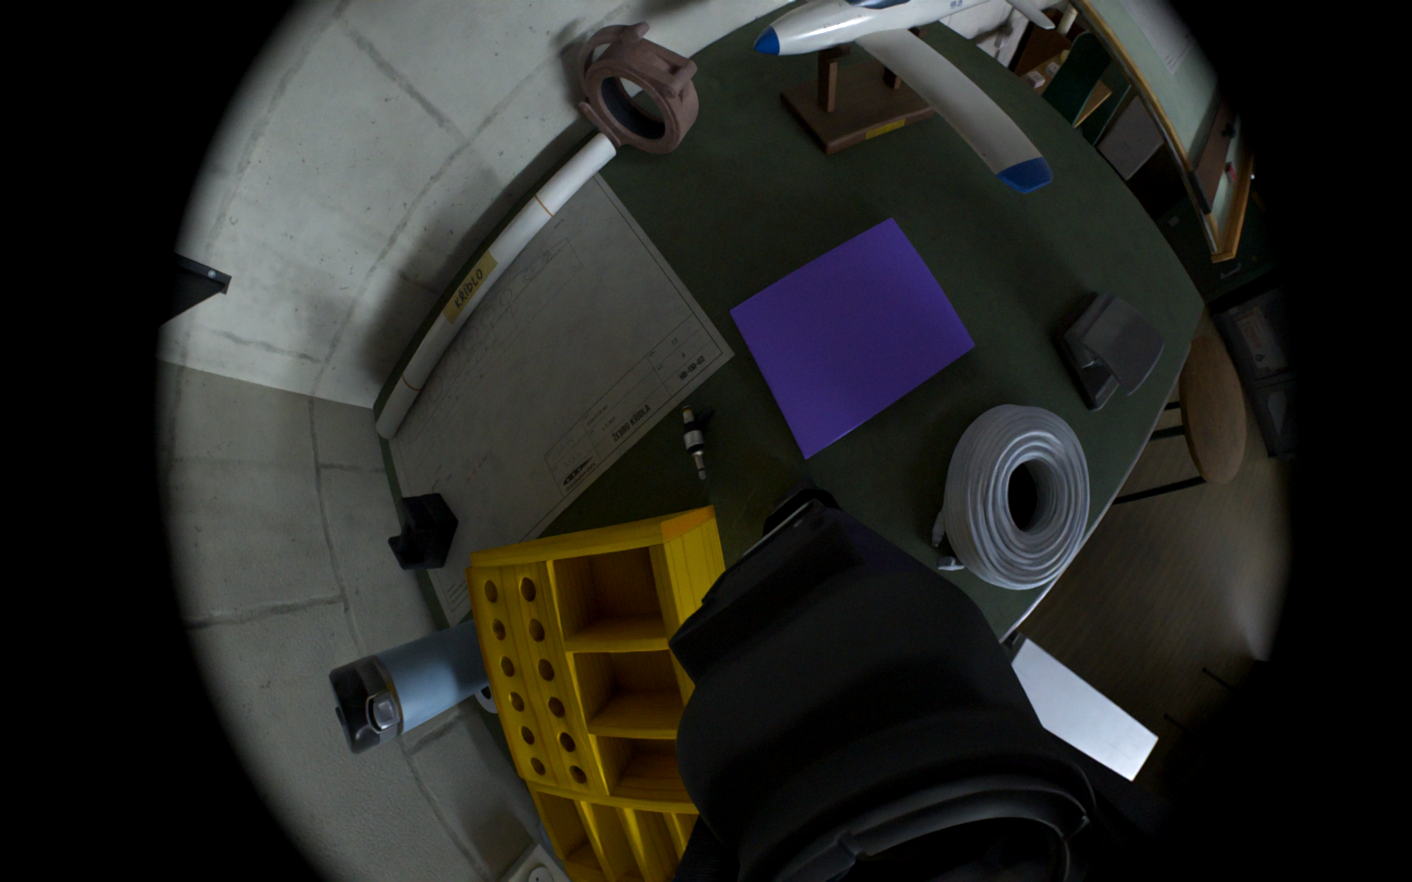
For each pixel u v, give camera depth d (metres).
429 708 0.229
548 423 0.421
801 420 0.357
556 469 0.411
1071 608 0.926
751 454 0.372
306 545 0.288
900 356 0.346
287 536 0.264
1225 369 0.358
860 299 0.360
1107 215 0.314
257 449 0.257
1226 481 0.337
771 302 0.378
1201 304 0.262
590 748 0.210
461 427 0.454
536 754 0.216
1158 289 0.286
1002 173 0.219
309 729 0.171
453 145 0.349
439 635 0.291
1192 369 0.389
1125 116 0.770
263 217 0.186
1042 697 0.283
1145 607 0.827
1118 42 0.209
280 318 0.276
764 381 0.379
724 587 0.060
